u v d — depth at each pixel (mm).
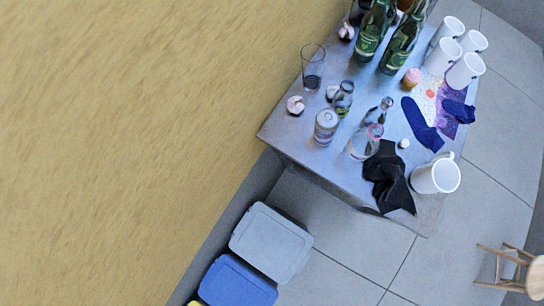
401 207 481
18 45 78
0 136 87
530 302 771
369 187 517
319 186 1161
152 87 228
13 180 106
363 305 1113
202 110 347
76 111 150
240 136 543
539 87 1440
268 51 432
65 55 118
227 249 1136
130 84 197
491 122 1383
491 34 1655
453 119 550
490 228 1158
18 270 119
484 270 1077
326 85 609
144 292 444
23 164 113
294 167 1202
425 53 625
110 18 138
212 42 278
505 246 1101
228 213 796
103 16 131
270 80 521
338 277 1181
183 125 321
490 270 1069
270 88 548
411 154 532
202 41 260
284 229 882
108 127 195
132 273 360
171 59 232
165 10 184
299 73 678
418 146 537
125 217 283
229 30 294
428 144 525
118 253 295
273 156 961
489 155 1310
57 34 103
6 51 72
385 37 652
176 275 608
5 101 84
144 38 182
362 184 521
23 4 68
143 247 365
